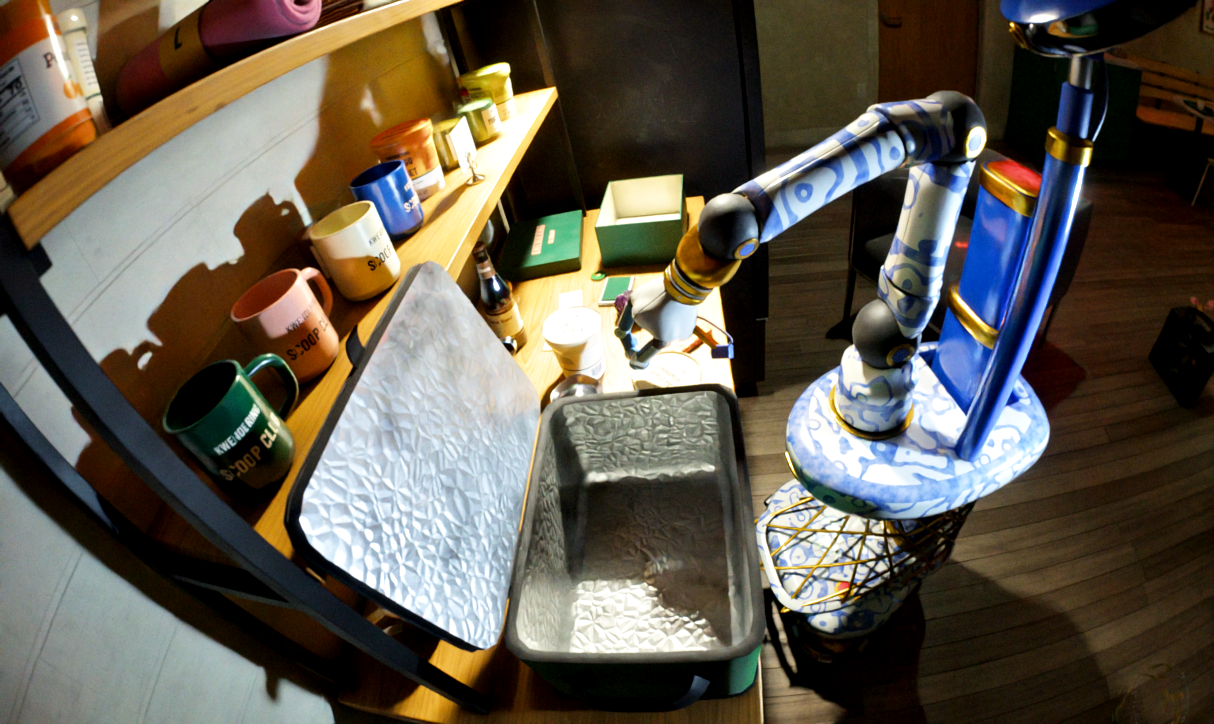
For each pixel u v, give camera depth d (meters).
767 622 1.359
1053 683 0.944
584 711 0.529
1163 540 1.059
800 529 1.255
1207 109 1.899
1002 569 1.254
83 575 0.292
